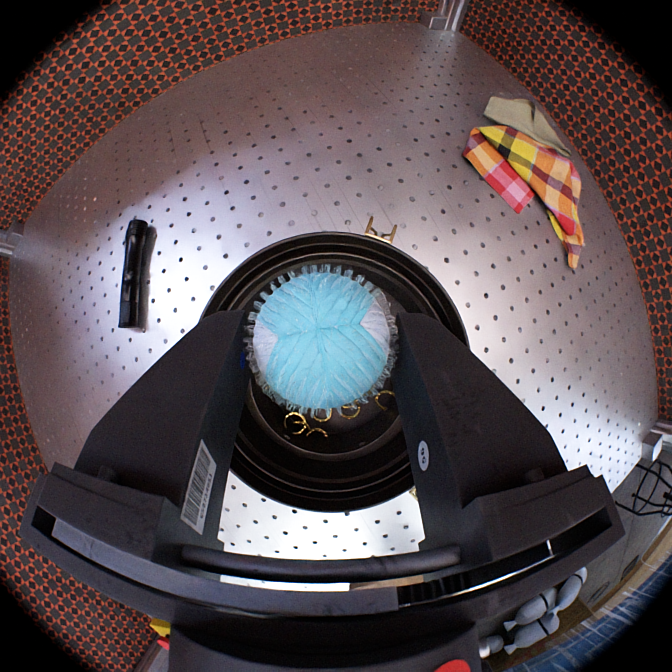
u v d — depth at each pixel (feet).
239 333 0.298
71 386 0.895
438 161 0.868
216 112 0.894
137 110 0.911
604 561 3.310
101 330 0.892
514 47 0.669
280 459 0.774
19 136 0.417
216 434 0.218
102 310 0.893
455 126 0.868
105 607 0.649
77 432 0.892
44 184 0.847
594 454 0.834
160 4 0.331
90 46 0.316
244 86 0.894
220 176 0.889
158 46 0.583
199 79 0.903
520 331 0.862
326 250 0.733
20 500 0.584
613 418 0.833
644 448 0.788
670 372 0.699
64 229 0.910
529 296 0.854
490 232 0.861
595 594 3.256
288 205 0.878
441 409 0.212
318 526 0.862
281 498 0.634
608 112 0.486
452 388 0.231
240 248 0.880
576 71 0.470
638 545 3.233
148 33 0.468
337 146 0.878
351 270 0.792
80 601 0.526
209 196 0.886
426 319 0.320
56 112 0.512
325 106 0.888
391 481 0.688
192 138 0.894
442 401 0.219
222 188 0.885
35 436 0.904
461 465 0.170
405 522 0.855
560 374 0.847
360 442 0.725
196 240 0.885
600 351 0.841
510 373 0.853
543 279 0.853
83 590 0.606
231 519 0.870
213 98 0.897
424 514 0.204
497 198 0.861
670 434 0.637
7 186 0.584
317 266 0.763
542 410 0.854
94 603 0.603
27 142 0.499
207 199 0.886
